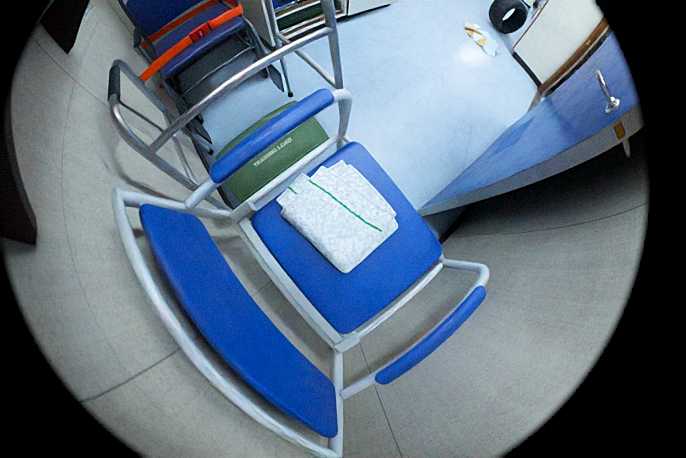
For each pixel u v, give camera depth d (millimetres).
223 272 356
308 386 257
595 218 164
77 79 210
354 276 524
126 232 196
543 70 1107
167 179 558
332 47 466
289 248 544
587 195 225
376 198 548
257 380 191
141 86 461
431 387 251
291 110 407
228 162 384
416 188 1072
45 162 105
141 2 480
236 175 986
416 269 526
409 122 1159
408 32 1358
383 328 637
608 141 89
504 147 714
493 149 914
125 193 228
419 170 1094
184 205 387
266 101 1198
